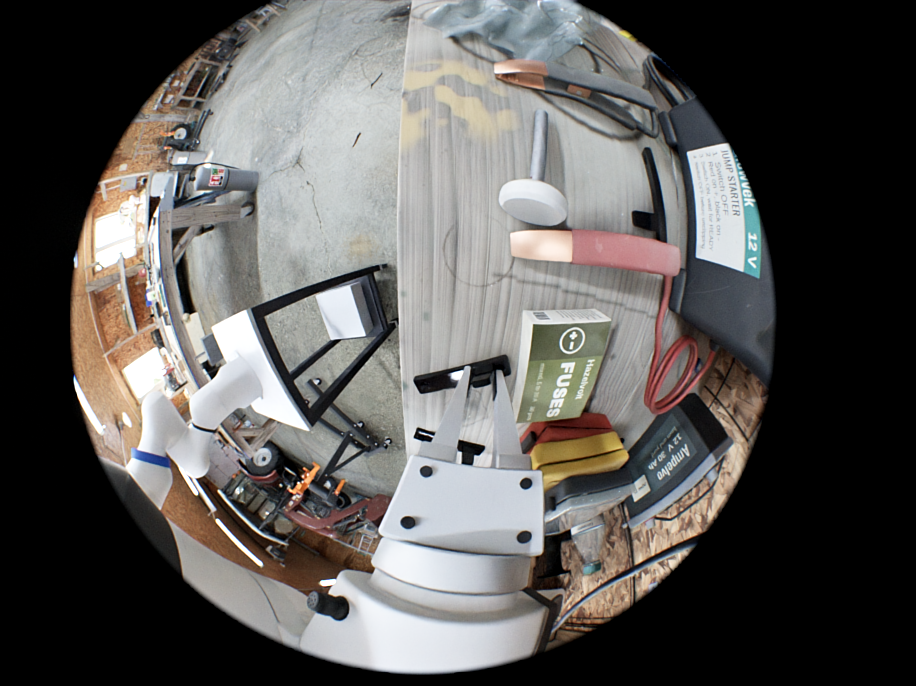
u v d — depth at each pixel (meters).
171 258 0.545
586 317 0.125
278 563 1.072
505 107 0.093
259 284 1.485
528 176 0.117
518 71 0.059
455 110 0.104
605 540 0.149
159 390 1.486
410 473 0.074
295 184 1.060
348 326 0.986
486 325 0.171
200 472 0.176
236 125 0.837
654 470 0.101
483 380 0.149
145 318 1.305
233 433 1.148
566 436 0.148
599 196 0.103
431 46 0.066
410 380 0.213
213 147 0.972
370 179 0.972
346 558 3.738
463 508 0.057
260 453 2.974
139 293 1.087
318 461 2.782
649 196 0.080
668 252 0.062
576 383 0.139
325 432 2.140
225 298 1.764
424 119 0.113
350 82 0.664
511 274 0.150
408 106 0.109
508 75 0.070
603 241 0.094
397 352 1.368
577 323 0.122
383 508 2.431
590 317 0.124
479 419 0.214
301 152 0.951
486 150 0.116
